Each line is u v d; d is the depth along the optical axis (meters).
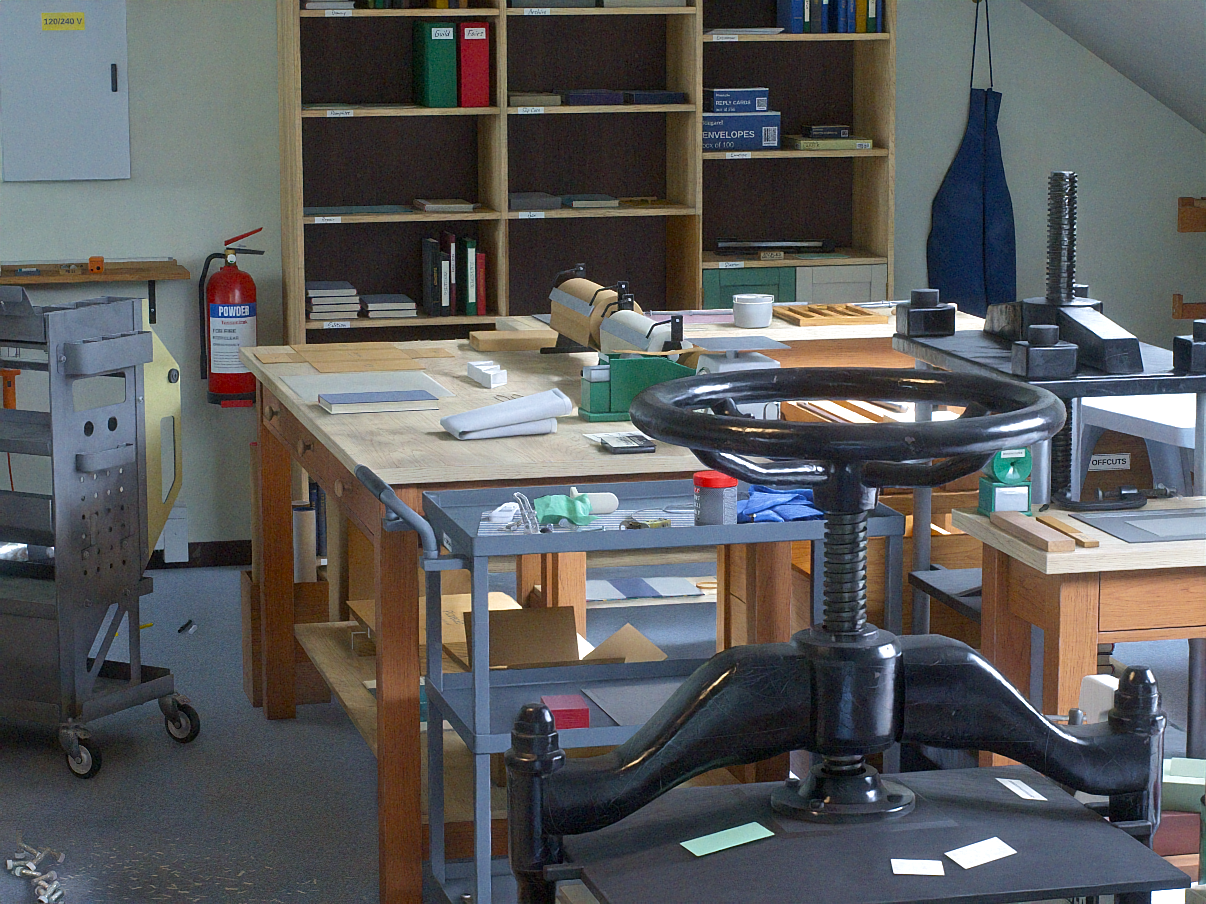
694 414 2.662
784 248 9.372
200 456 9.052
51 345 6.606
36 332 6.602
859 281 9.089
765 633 5.759
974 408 2.880
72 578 6.734
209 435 9.049
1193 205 9.317
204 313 8.882
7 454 8.867
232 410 9.054
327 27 8.935
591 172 9.190
